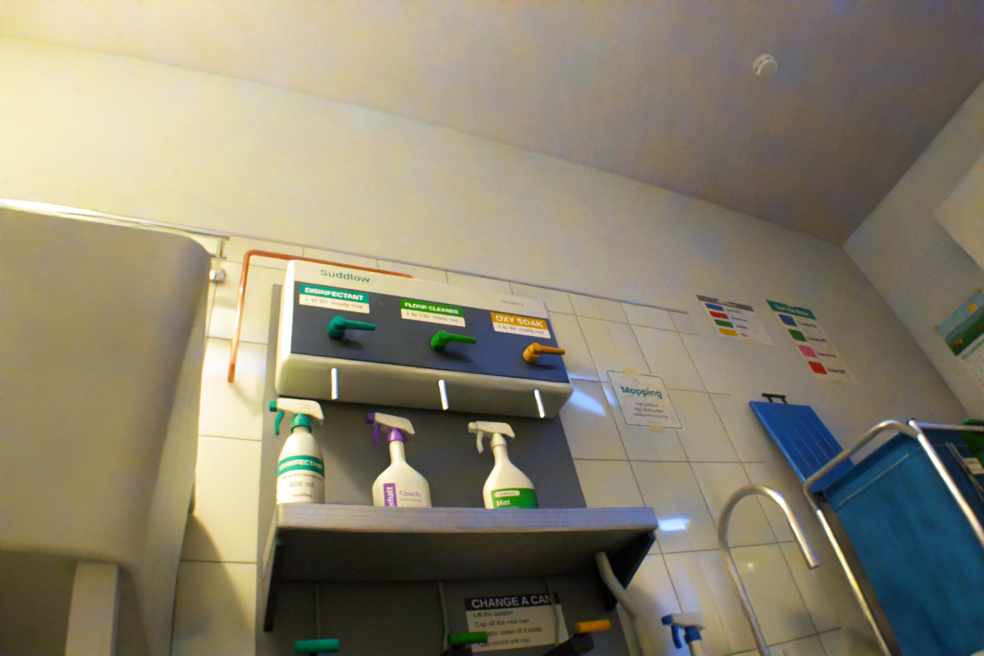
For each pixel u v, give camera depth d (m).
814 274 2.846
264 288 1.414
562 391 1.389
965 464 1.304
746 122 2.583
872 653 1.340
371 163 1.974
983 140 2.573
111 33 1.815
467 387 1.302
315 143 1.932
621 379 1.690
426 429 1.312
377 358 1.232
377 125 2.165
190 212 1.497
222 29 1.901
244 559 0.975
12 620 0.467
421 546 0.945
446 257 1.777
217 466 1.070
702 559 1.354
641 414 1.620
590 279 1.994
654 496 1.436
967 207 2.357
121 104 1.692
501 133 2.428
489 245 1.904
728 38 2.260
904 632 1.233
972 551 1.129
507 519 0.972
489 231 1.959
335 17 1.956
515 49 2.167
